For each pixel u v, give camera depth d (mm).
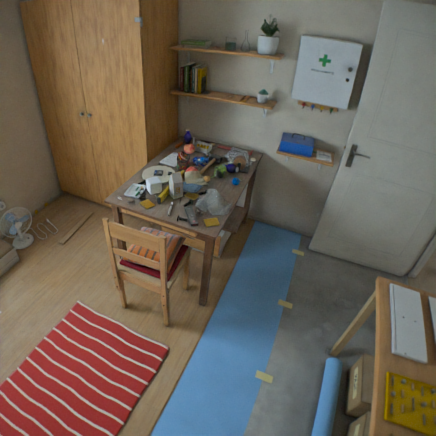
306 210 2600
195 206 1888
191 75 2298
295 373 1723
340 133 2089
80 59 2174
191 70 2273
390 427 811
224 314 2099
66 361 1817
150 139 2377
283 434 1441
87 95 2347
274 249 2609
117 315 2104
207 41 2089
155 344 1912
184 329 2006
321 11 1694
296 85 1932
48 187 3156
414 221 1968
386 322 1146
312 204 2537
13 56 2297
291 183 2531
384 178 1926
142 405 1606
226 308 2140
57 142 2867
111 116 2352
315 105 2063
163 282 1689
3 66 2249
